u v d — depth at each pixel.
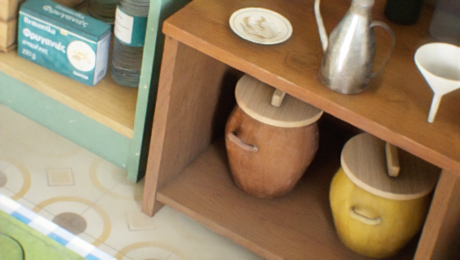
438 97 2.137
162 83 2.367
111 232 2.498
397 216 2.365
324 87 2.203
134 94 2.666
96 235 2.485
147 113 2.526
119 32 2.614
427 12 2.460
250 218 2.495
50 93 2.646
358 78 2.182
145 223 2.533
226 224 2.470
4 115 2.737
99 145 2.661
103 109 2.608
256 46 2.272
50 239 1.338
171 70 2.340
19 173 2.594
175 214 2.569
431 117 2.163
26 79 2.666
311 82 2.209
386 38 2.361
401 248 2.453
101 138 2.648
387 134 2.139
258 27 2.315
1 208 1.368
